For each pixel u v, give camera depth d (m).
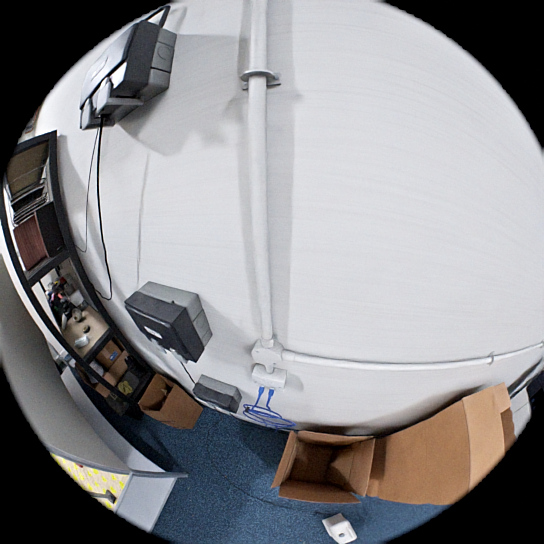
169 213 0.263
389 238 0.201
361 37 0.061
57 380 0.354
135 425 0.822
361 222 0.202
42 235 0.278
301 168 0.186
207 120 0.170
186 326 0.315
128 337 0.811
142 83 0.094
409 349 0.294
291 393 0.526
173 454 0.718
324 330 0.316
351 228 0.209
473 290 0.189
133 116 0.168
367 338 0.302
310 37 0.079
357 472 0.445
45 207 0.262
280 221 0.229
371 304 0.260
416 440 0.374
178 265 0.323
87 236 0.398
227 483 0.603
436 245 0.183
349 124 0.143
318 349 0.351
